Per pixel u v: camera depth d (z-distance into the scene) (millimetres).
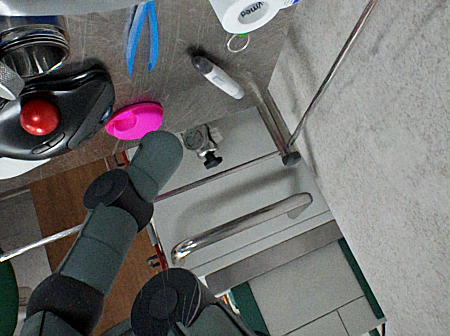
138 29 369
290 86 728
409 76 445
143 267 1815
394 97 479
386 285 641
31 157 434
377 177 567
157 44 400
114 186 137
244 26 306
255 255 814
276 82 779
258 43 497
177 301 96
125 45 401
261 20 308
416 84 439
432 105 428
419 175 483
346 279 833
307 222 850
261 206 854
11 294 1152
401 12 426
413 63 434
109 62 413
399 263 586
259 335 122
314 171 751
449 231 467
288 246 828
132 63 412
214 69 475
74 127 419
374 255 646
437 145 440
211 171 873
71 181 1933
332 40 560
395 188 536
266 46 511
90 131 434
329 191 720
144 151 145
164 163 146
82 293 115
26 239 2304
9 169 513
